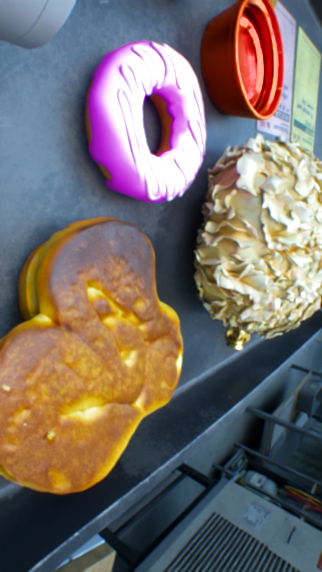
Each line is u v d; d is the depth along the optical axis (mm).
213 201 266
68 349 163
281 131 416
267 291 250
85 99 197
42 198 189
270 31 290
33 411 148
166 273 290
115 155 189
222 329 390
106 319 186
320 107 524
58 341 159
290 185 246
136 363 204
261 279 243
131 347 200
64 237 167
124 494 213
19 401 143
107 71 176
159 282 285
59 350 159
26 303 171
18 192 178
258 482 2459
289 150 273
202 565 1299
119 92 175
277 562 1305
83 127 200
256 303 260
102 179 219
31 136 176
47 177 189
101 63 181
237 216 248
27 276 170
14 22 113
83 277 171
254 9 273
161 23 230
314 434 2444
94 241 176
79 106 195
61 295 162
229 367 405
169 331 237
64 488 160
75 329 168
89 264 174
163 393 229
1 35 122
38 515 192
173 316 239
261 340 489
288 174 246
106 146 187
